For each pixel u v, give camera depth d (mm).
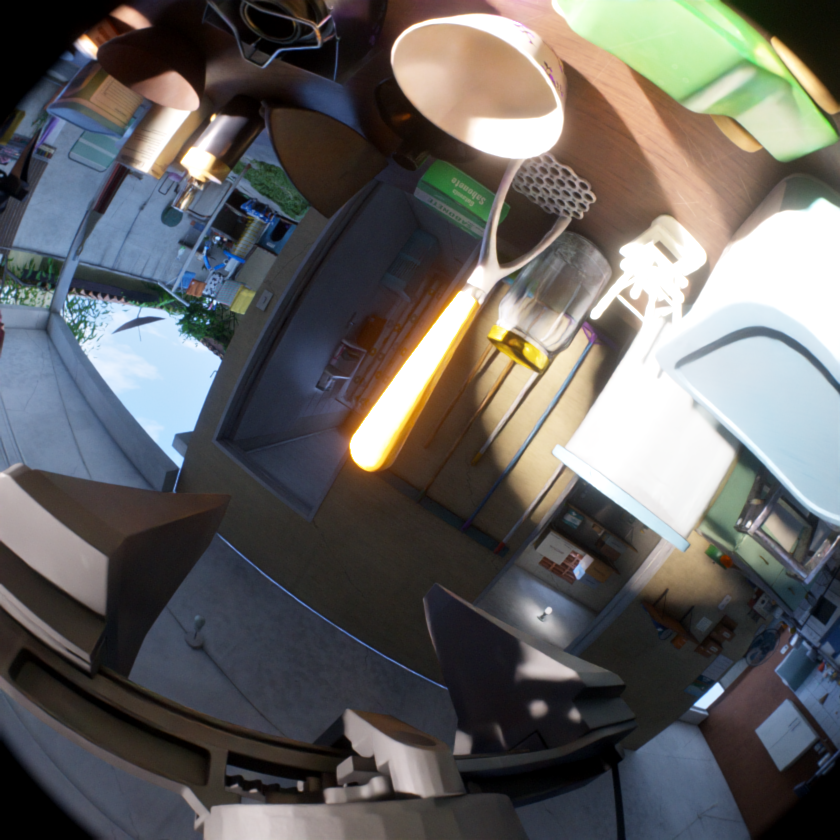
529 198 258
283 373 2291
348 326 2736
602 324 1634
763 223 81
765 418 121
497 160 229
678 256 186
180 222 4137
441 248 2890
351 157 281
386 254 2498
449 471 1836
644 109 99
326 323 2405
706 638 1710
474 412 1783
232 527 2088
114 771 429
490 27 68
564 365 1690
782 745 1057
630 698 1853
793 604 1207
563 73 92
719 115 57
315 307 2144
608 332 1634
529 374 1721
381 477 1872
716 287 117
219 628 1485
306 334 2256
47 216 1812
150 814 368
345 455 1901
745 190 97
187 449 2076
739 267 94
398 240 2502
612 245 250
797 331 61
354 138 259
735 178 96
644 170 144
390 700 1702
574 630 3143
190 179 282
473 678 97
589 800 1286
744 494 1396
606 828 1011
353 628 2048
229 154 284
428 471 1851
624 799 1300
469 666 101
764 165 73
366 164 301
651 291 209
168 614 1323
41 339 1986
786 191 64
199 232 4667
